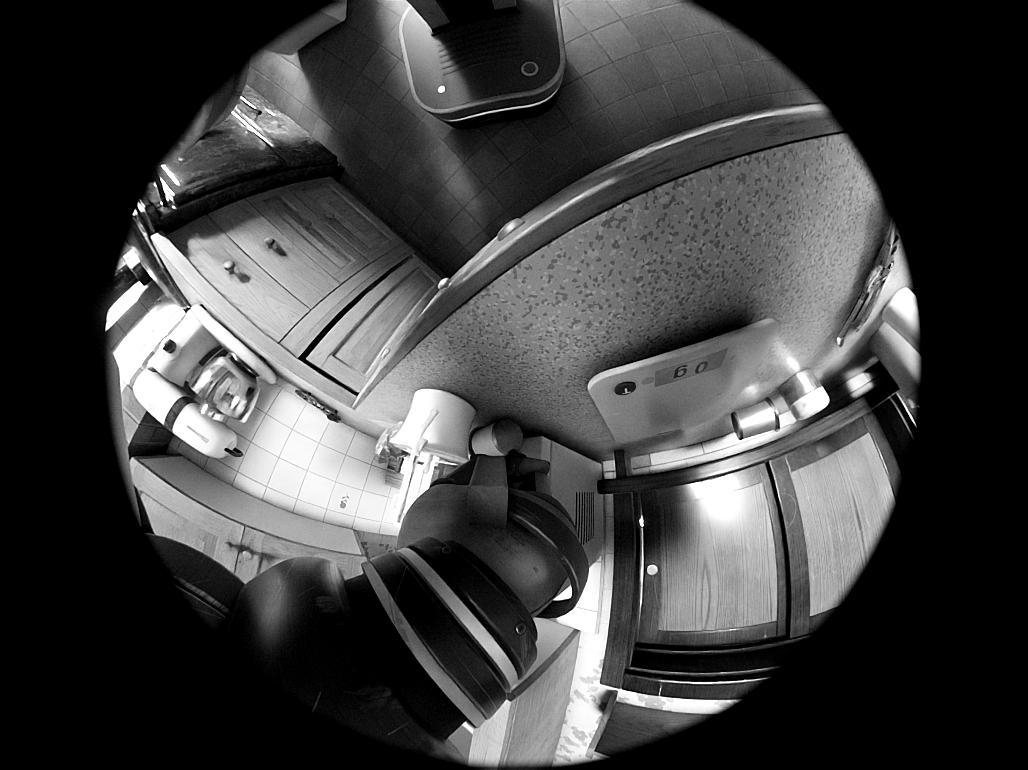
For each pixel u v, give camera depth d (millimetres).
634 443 318
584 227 66
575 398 186
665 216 53
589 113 309
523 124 383
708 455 301
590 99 261
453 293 103
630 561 262
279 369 295
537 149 464
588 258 78
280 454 417
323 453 585
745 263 51
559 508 73
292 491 397
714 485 294
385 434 305
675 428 198
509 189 615
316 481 506
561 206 62
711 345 82
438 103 220
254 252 199
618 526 339
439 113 249
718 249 53
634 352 123
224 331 154
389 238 660
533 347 133
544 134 410
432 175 558
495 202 667
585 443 325
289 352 281
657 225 57
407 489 319
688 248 60
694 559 212
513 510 57
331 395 351
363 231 545
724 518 225
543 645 148
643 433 215
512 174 560
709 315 84
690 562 214
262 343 222
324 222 398
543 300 101
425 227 767
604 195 53
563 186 577
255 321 218
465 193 635
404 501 302
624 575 245
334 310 422
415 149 450
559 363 144
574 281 89
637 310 95
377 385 229
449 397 197
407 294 679
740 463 157
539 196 628
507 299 103
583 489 310
